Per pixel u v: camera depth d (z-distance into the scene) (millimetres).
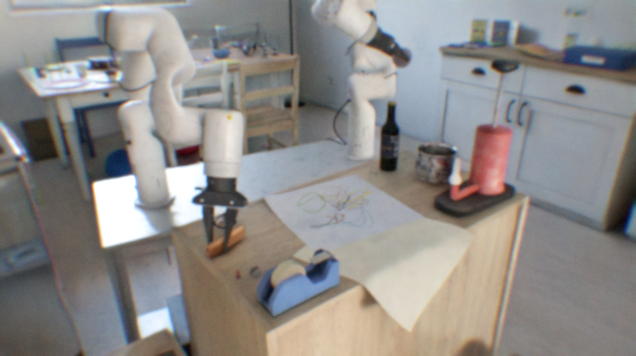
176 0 4319
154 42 980
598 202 2510
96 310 2052
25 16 3486
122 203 1410
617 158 2375
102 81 2792
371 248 950
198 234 1008
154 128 1323
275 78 4583
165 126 890
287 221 1054
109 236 1238
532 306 2049
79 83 2797
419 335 1078
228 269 891
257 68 2788
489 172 1099
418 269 912
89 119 4037
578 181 2573
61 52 3688
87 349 1844
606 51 2350
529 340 1865
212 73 2739
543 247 2472
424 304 889
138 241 1232
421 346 1103
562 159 2612
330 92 4829
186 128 893
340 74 4621
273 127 3058
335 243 968
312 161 1699
